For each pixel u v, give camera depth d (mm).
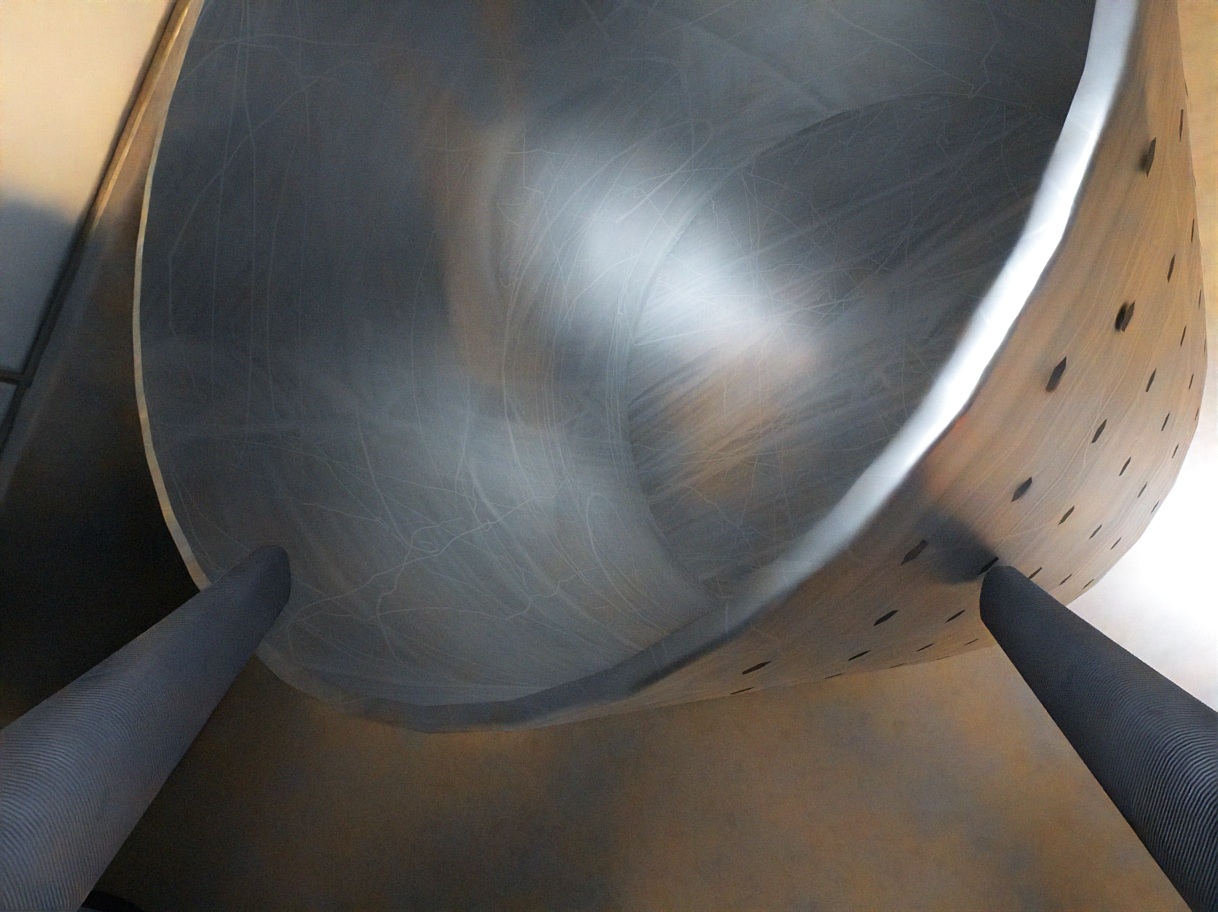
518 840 270
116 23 260
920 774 204
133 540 338
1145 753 76
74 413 297
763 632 76
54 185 272
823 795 217
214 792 367
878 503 68
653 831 243
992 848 193
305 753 336
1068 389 83
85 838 67
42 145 264
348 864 313
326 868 320
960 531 87
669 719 245
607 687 80
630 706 90
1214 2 191
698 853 234
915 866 202
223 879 355
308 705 339
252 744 357
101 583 339
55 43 252
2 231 269
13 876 59
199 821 371
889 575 83
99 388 298
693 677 82
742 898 225
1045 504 103
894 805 206
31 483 299
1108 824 181
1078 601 190
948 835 198
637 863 244
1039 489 96
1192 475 181
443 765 293
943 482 73
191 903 366
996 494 86
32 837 61
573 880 256
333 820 321
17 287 280
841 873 211
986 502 86
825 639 93
